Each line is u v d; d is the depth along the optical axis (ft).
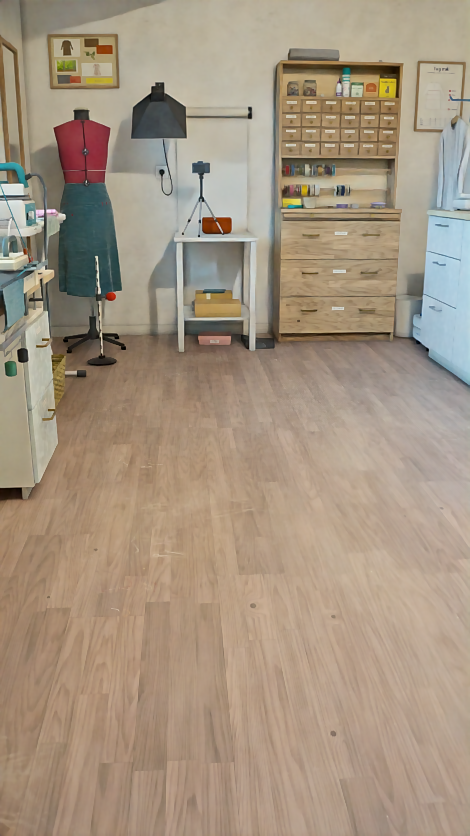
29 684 5.201
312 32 15.371
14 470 8.132
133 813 4.110
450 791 4.246
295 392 12.487
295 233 15.568
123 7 14.991
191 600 6.278
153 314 17.097
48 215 10.887
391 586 6.481
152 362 14.587
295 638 5.745
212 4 15.079
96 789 4.278
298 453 9.684
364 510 7.996
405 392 12.481
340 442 10.088
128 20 15.078
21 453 8.073
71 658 5.497
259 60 15.489
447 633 5.788
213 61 15.440
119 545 7.235
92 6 14.946
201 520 7.772
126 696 5.086
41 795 4.228
